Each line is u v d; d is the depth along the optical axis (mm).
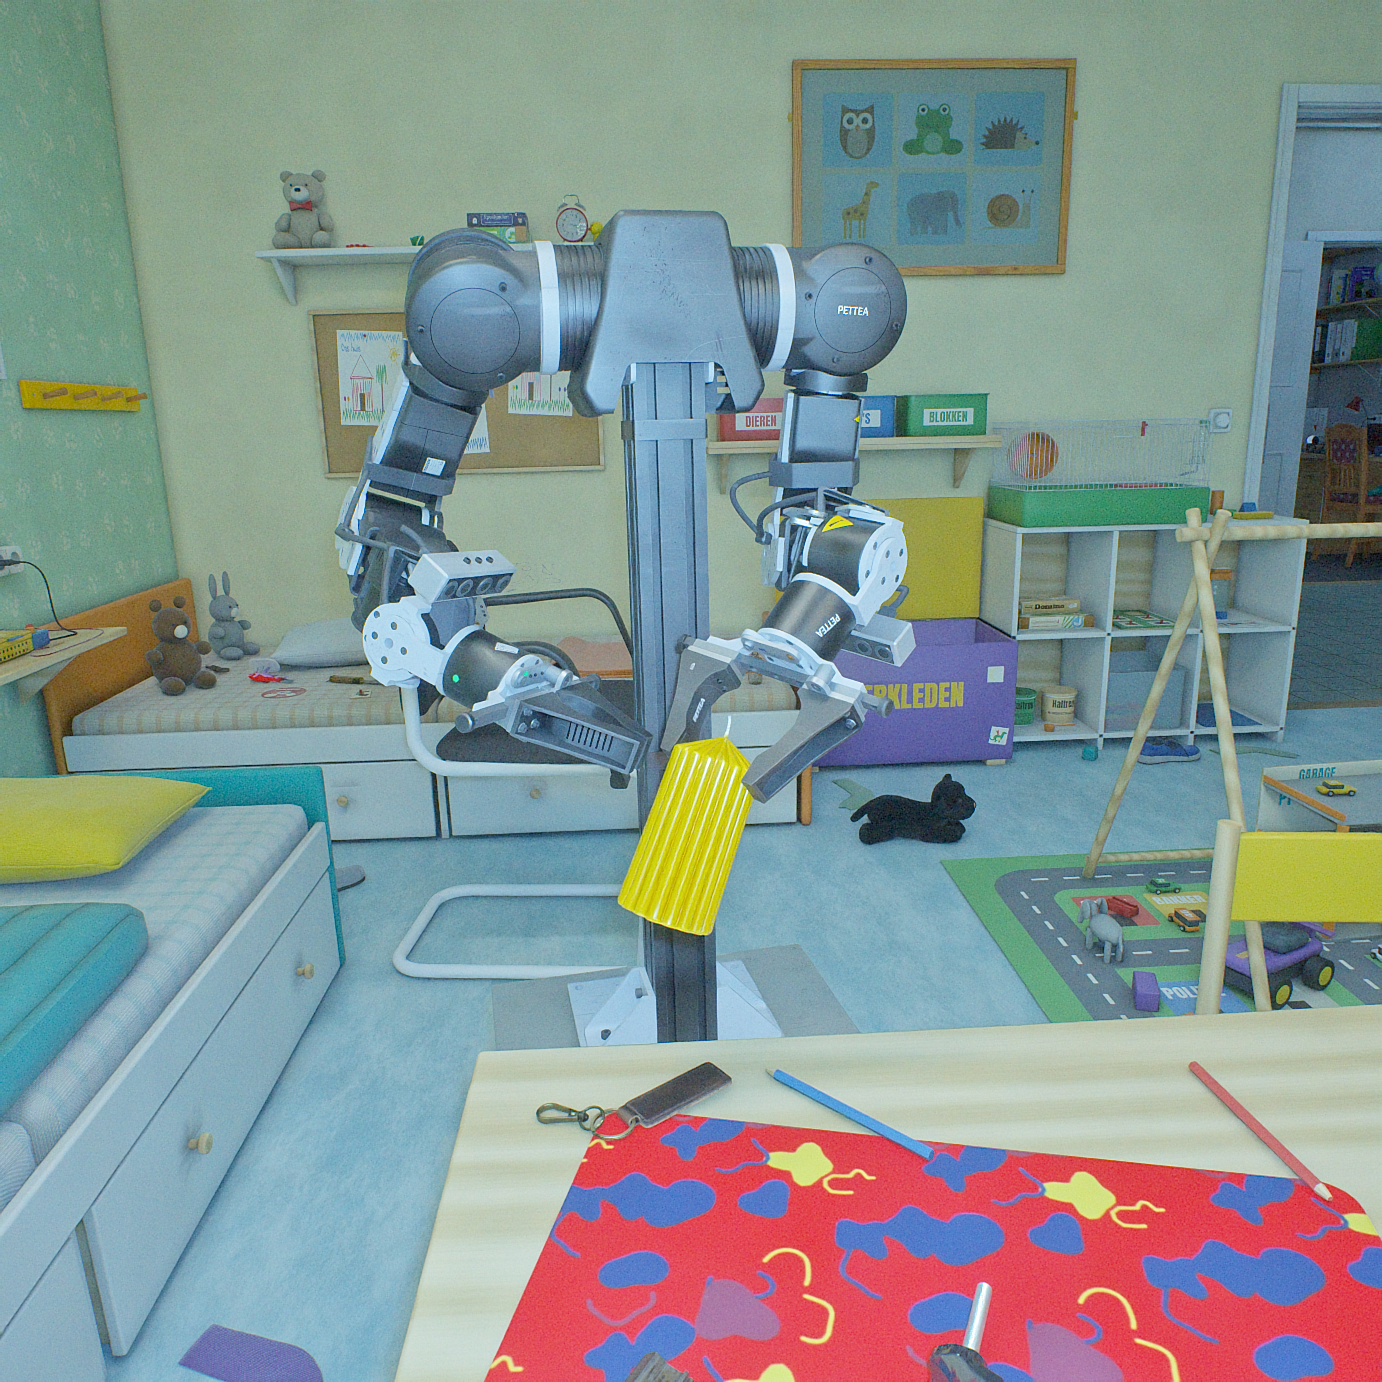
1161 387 3505
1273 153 3334
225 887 1661
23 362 2648
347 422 3399
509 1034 1065
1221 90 3280
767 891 2454
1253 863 1077
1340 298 8363
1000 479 3524
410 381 849
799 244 3319
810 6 3168
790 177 3288
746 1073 741
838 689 685
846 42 3197
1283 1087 707
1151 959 2087
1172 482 3442
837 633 720
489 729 1964
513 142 3225
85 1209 1148
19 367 2630
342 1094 1735
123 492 3149
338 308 3322
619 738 700
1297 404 6186
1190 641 3392
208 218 3237
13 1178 1061
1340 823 2068
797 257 844
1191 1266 558
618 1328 530
